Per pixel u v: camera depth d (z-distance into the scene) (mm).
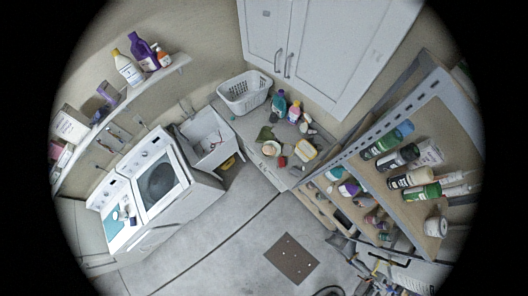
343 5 208
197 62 890
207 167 1205
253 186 1786
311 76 496
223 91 1132
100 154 640
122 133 736
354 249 989
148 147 913
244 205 1671
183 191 858
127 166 820
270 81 1090
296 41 412
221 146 1120
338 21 255
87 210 572
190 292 1081
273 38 483
